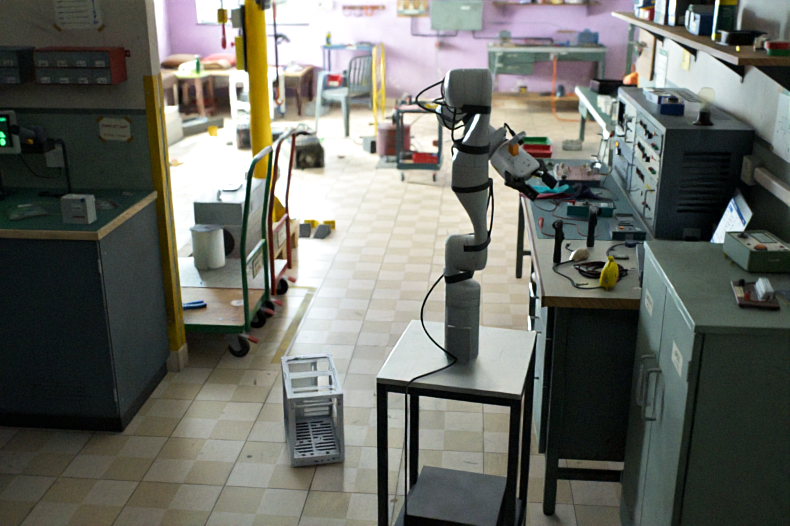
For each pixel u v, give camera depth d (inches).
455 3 409.45
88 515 113.82
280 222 177.13
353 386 148.24
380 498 90.00
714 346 74.56
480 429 134.48
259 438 132.12
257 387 147.99
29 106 140.12
